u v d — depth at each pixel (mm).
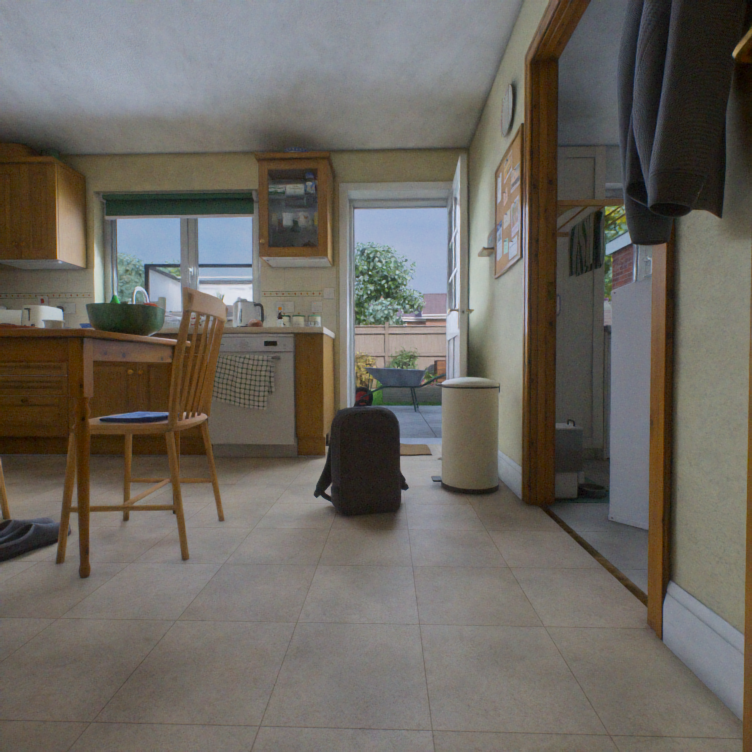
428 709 787
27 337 1271
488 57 2415
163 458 2956
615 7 2082
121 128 3126
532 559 1397
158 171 3496
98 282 3576
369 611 1102
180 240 3642
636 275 3526
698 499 890
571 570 1322
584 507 1912
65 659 925
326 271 3463
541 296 1907
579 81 2620
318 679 863
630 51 870
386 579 1268
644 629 1025
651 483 1023
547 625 1042
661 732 737
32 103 2830
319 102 2822
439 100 2803
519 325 2102
